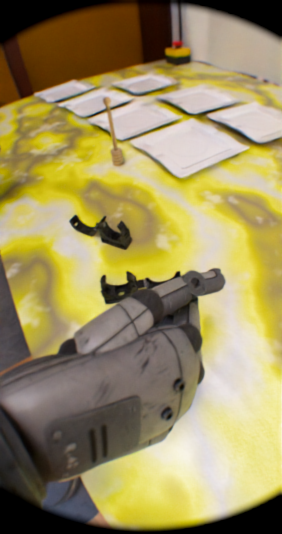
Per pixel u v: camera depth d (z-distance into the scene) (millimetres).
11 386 81
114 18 1609
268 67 619
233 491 146
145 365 98
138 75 730
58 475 80
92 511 613
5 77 1564
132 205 335
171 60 777
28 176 406
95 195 355
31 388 81
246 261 263
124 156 414
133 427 94
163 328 116
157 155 378
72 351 100
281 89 592
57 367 89
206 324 225
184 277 141
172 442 171
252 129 430
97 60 1823
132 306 117
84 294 256
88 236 306
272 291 239
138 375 96
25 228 326
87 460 85
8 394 78
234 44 643
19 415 75
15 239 315
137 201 339
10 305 1139
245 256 267
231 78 658
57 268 279
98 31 1644
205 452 165
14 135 527
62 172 402
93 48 1734
